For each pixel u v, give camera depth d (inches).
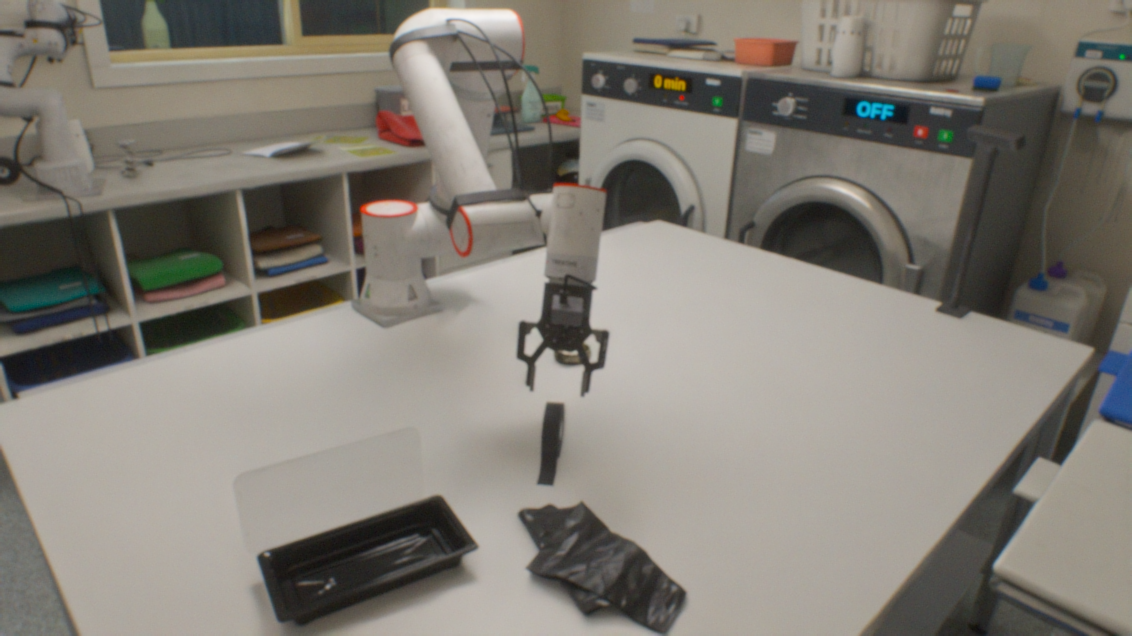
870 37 106.26
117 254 84.66
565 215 41.90
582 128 111.07
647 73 99.28
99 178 86.73
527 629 32.03
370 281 60.89
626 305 66.09
